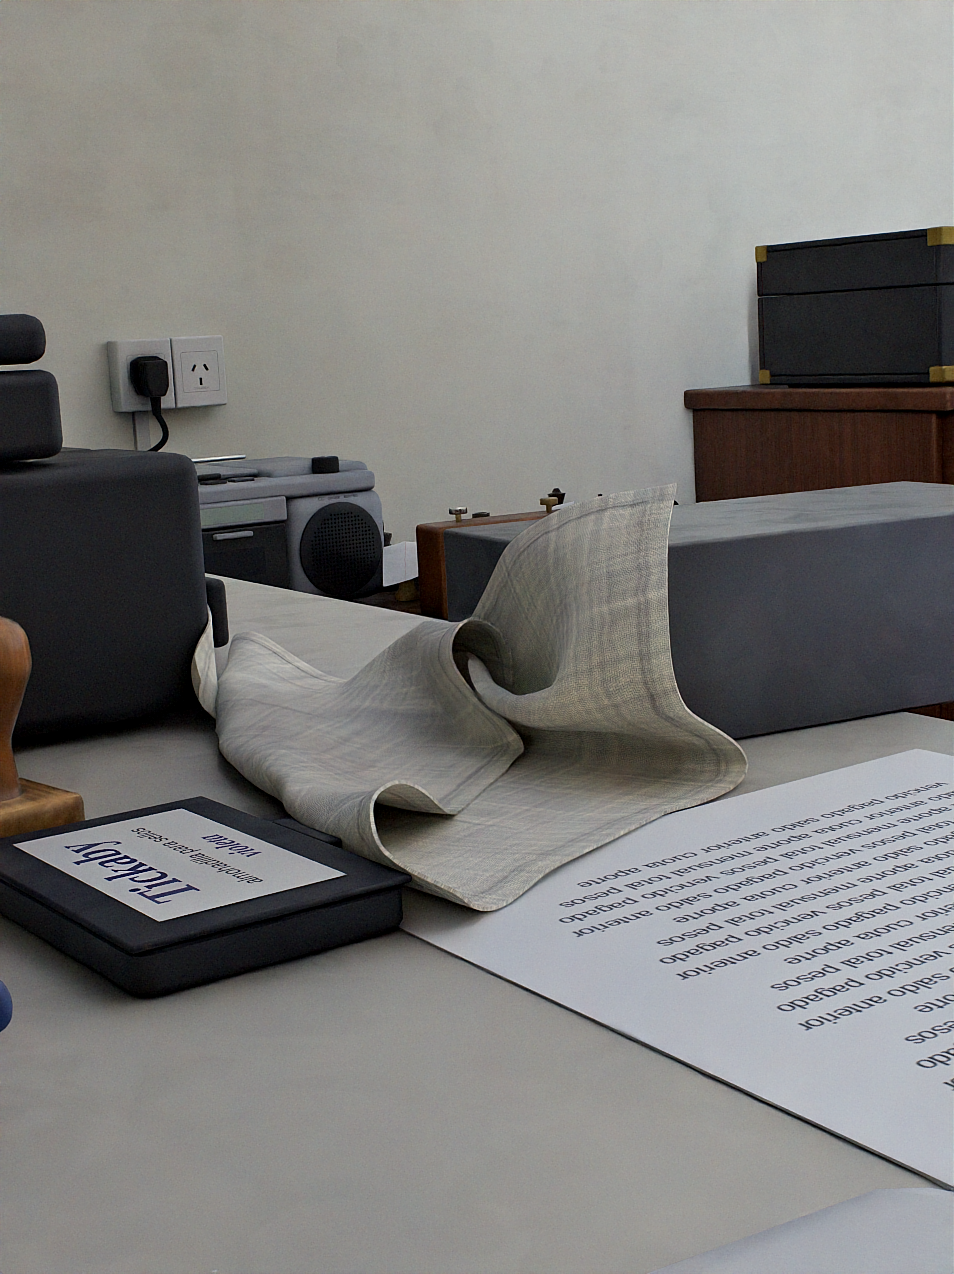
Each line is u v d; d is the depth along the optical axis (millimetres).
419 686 663
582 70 2169
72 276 1863
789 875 458
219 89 1926
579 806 540
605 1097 338
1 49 1800
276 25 1953
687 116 2260
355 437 2058
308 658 829
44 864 464
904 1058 344
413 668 671
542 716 569
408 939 433
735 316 2335
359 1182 309
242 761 584
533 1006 386
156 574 678
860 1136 314
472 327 2125
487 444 2154
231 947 410
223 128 1934
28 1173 319
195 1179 314
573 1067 353
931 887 441
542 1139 322
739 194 2317
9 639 516
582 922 434
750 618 615
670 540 606
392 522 2096
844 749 599
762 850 481
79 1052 374
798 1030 361
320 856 456
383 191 2044
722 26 2274
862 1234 155
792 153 2356
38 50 1820
